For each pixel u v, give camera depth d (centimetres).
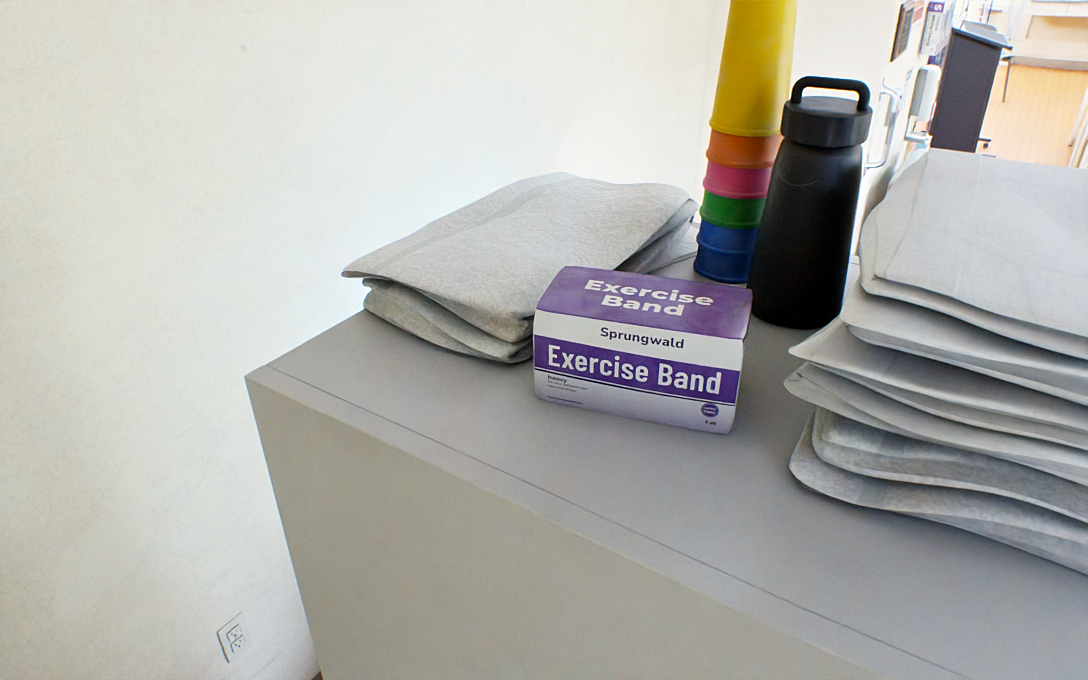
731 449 47.7
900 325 38.1
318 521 59.3
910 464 41.7
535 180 78.0
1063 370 34.8
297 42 143.6
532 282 58.4
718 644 39.0
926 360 40.5
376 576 57.8
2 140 105.3
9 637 126.0
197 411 147.4
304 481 57.6
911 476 41.2
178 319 138.2
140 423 137.3
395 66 166.9
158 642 154.0
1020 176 51.0
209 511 156.7
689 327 46.4
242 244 145.6
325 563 62.0
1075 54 912.8
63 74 109.8
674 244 75.0
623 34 250.0
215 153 135.4
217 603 165.5
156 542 147.2
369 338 60.2
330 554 60.7
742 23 57.8
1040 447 36.0
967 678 33.4
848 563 39.5
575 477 45.6
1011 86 839.9
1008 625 35.7
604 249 65.7
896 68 306.5
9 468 118.5
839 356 41.2
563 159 239.2
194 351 143.0
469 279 58.2
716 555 40.1
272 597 180.2
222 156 136.8
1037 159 611.2
